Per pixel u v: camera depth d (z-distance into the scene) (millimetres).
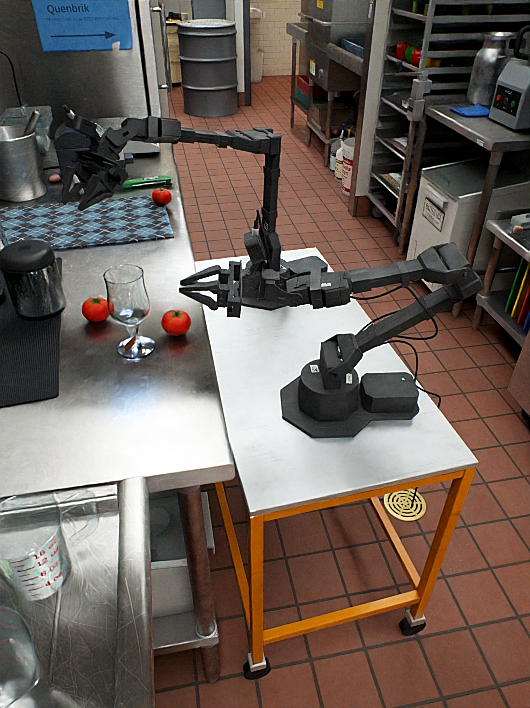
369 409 1155
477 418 2169
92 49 2287
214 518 1790
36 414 907
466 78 3346
